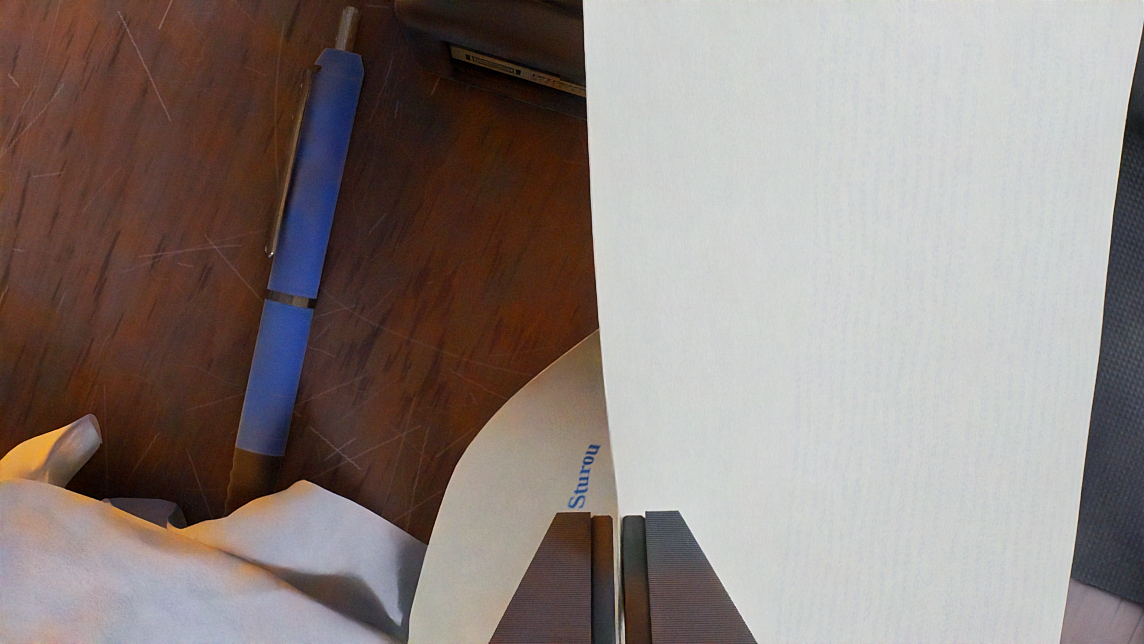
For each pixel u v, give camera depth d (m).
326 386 0.396
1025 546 0.341
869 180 0.271
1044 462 0.342
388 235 0.395
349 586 0.396
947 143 0.294
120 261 0.394
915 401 0.296
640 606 0.162
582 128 0.396
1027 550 0.342
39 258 0.393
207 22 0.392
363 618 0.397
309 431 0.396
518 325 0.397
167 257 0.394
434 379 0.397
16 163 0.392
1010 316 0.322
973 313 0.310
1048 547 0.350
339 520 0.385
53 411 0.394
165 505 0.393
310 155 0.385
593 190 0.165
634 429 0.183
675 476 0.201
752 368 0.231
